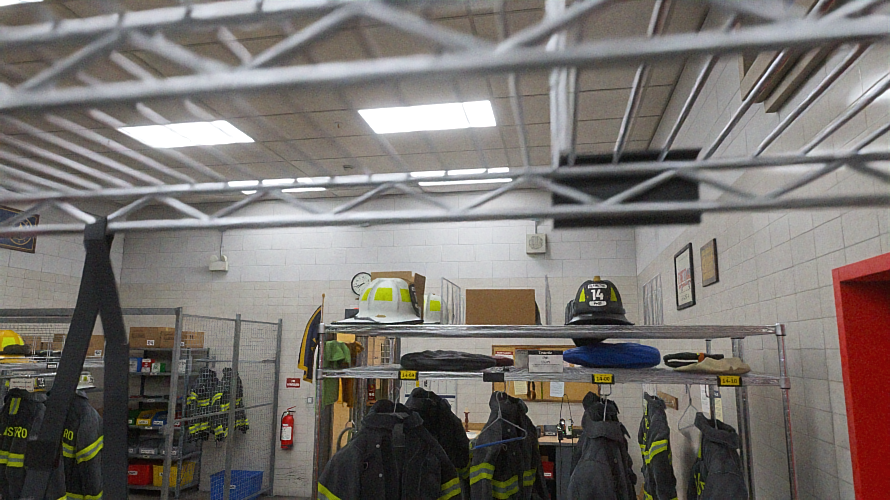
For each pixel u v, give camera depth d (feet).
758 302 9.085
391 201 25.560
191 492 24.733
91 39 0.575
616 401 22.373
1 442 12.299
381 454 8.281
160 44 0.555
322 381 8.008
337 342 8.565
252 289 26.176
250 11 0.536
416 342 24.296
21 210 22.474
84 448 13.195
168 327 25.993
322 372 7.990
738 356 8.756
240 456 24.987
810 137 7.090
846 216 6.258
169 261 27.253
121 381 1.147
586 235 23.645
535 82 14.754
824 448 6.910
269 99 15.910
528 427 10.588
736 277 10.155
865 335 6.230
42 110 0.571
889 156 0.913
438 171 22.137
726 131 0.853
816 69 6.891
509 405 10.046
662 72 14.163
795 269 7.628
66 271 24.587
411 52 13.312
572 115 0.800
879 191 5.609
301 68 14.127
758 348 9.119
